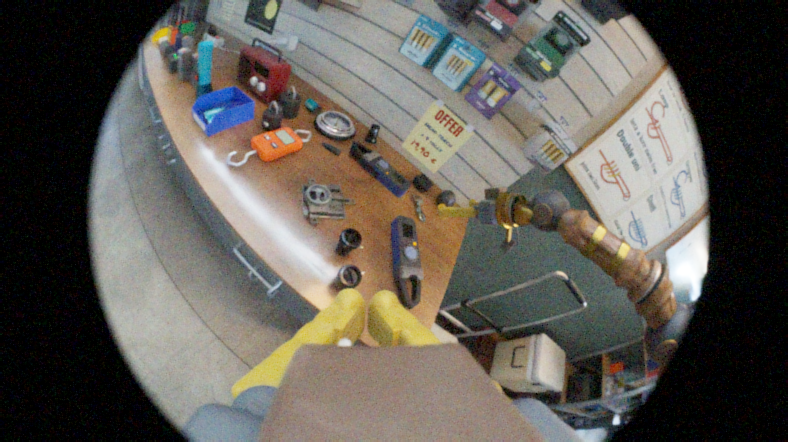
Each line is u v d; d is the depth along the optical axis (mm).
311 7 455
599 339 803
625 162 379
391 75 568
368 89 630
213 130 359
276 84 483
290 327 925
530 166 545
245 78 479
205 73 316
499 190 341
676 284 349
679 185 255
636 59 184
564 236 235
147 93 524
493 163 599
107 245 373
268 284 385
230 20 594
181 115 326
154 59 288
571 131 425
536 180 584
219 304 772
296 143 464
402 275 405
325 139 569
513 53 384
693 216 224
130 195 605
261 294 935
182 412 287
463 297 1128
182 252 762
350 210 477
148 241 629
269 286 384
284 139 449
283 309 959
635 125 304
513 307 987
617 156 388
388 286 418
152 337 419
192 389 423
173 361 440
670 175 274
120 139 574
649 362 399
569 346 969
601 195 477
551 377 725
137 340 331
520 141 519
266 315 890
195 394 416
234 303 824
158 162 830
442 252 561
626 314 616
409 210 586
